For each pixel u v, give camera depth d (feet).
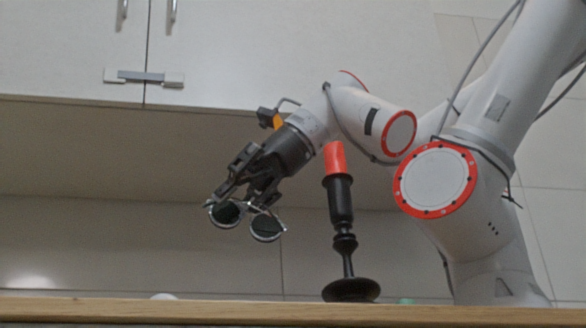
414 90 5.091
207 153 5.046
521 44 3.543
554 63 3.528
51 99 4.537
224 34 5.081
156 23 5.027
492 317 3.131
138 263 5.148
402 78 5.138
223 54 4.971
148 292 5.043
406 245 5.625
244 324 2.958
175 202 5.487
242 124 4.831
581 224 6.043
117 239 5.227
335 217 3.631
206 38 5.029
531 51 3.513
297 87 4.916
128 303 2.882
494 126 3.426
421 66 5.240
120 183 5.250
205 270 5.208
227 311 2.935
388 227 5.691
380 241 5.604
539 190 6.174
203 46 4.981
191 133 4.869
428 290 5.431
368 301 3.238
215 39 5.038
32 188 5.228
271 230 4.063
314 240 5.507
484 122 3.438
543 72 3.502
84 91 4.584
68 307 2.830
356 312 3.032
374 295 3.431
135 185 5.280
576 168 6.392
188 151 5.015
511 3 7.550
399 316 3.056
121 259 5.143
